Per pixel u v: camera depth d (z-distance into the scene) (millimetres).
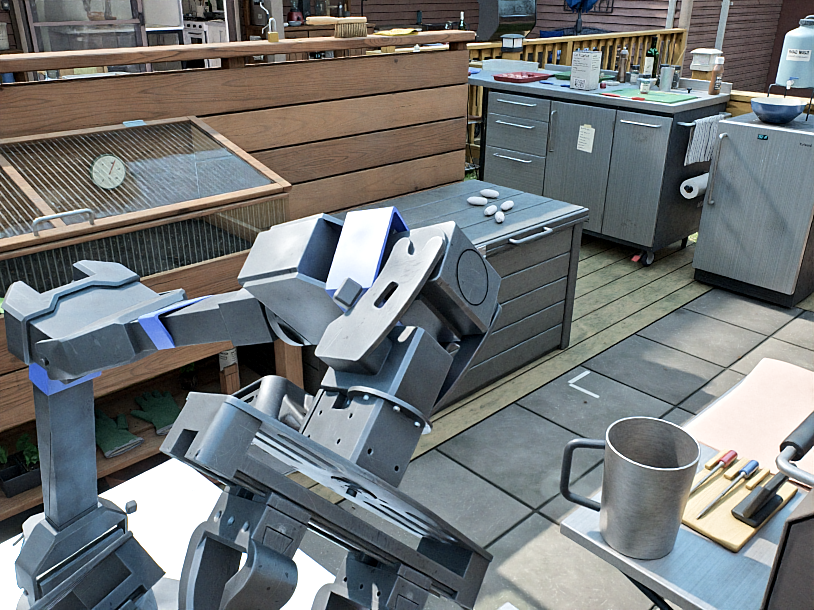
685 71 9596
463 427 2569
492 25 6753
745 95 3890
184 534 911
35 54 2033
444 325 336
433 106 3081
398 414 302
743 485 985
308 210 2789
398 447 301
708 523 916
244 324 398
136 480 1008
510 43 4959
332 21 2631
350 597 299
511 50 4960
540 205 2895
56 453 602
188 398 276
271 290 354
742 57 10662
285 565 250
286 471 383
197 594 266
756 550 885
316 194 2792
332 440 304
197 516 942
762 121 3435
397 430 301
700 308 3526
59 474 616
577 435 2541
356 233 346
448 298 321
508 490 2256
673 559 870
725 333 3276
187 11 10899
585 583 1910
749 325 3357
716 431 1117
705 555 877
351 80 2741
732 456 1022
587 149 3973
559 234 2826
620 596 1871
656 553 863
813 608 672
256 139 2535
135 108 2210
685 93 3925
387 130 2949
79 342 462
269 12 7312
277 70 2509
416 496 2226
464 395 2737
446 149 3217
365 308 318
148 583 300
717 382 2874
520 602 1850
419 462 2382
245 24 8676
